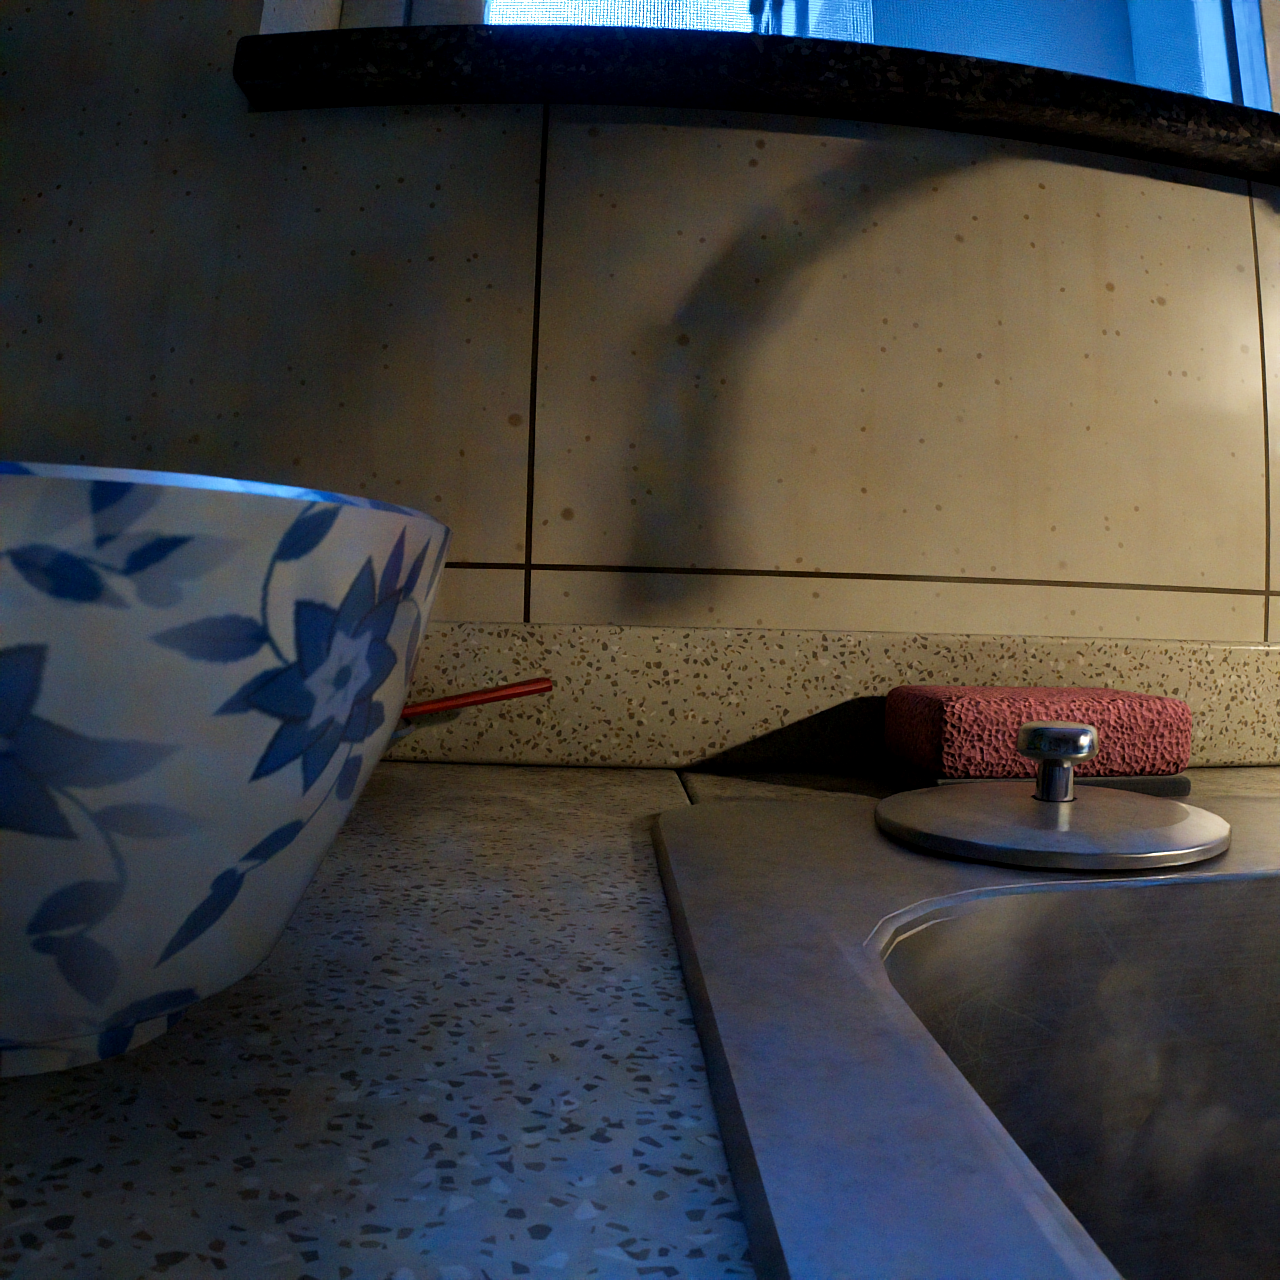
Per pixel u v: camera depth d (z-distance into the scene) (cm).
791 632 35.7
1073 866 20.0
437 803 28.3
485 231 36.5
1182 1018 19.2
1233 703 36.3
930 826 22.6
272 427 36.4
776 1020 12.7
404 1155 9.5
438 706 30.5
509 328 36.6
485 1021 13.2
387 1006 13.5
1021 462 37.4
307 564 9.3
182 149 36.0
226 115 36.0
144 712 8.3
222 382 36.3
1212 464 37.7
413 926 17.1
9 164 35.7
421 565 11.5
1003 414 37.3
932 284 37.1
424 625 12.6
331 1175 8.9
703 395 36.9
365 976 14.6
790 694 35.7
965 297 37.2
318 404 36.5
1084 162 37.2
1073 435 37.4
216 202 36.1
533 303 36.6
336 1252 7.7
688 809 27.0
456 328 36.6
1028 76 34.0
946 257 37.1
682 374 36.9
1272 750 36.4
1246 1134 19.2
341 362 36.5
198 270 36.2
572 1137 10.1
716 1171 9.4
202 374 36.3
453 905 18.5
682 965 15.6
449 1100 10.8
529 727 35.4
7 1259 6.8
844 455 37.2
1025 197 37.1
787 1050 11.8
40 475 7.1
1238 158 35.6
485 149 36.4
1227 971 19.3
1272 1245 19.1
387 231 36.4
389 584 10.7
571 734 35.5
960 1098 10.3
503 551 36.8
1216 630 37.8
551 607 36.9
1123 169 37.2
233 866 9.9
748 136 36.7
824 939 16.1
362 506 9.8
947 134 37.0
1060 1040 19.1
